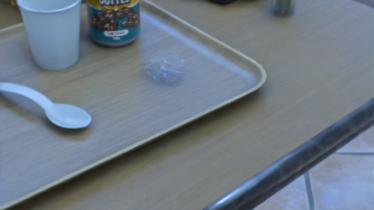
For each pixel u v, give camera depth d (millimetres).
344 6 973
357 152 1881
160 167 675
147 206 628
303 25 924
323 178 1787
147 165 677
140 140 703
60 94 775
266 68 831
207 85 791
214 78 804
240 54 823
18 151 688
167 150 697
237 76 807
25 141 702
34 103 759
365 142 1915
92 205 629
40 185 645
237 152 695
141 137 708
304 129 728
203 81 798
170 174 666
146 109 750
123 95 773
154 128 721
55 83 794
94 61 835
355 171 1811
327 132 724
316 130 726
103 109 750
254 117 746
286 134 720
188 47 865
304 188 1754
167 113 744
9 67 823
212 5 974
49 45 797
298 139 713
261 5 974
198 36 871
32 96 736
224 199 637
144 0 945
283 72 824
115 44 856
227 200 637
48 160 677
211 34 902
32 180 651
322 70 828
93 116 739
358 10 962
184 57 844
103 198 637
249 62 812
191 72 815
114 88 785
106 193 643
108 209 625
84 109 750
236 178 661
